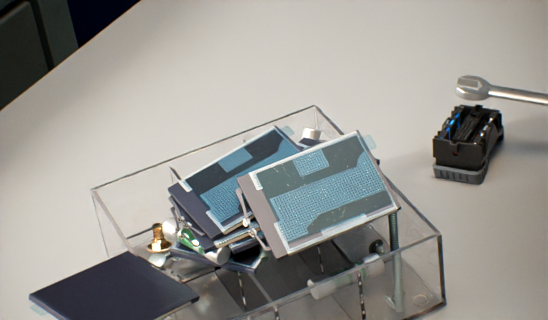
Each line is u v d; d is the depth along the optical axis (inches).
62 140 44.15
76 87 46.66
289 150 35.56
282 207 34.03
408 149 41.35
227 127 43.54
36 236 40.25
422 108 43.00
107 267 33.80
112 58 47.90
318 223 33.79
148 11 50.28
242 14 49.21
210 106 44.64
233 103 44.61
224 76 46.01
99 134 44.16
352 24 47.67
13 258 39.55
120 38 48.95
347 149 34.79
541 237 37.32
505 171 39.87
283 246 33.51
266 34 47.87
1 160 43.68
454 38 46.08
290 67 45.93
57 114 45.44
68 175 42.54
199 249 34.31
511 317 34.97
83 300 32.30
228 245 34.11
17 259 39.49
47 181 42.42
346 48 46.45
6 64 53.64
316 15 48.48
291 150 35.55
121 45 48.54
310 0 49.40
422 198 39.35
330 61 45.91
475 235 37.74
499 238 37.51
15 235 40.42
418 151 41.20
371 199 34.09
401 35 46.66
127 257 34.41
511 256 36.85
